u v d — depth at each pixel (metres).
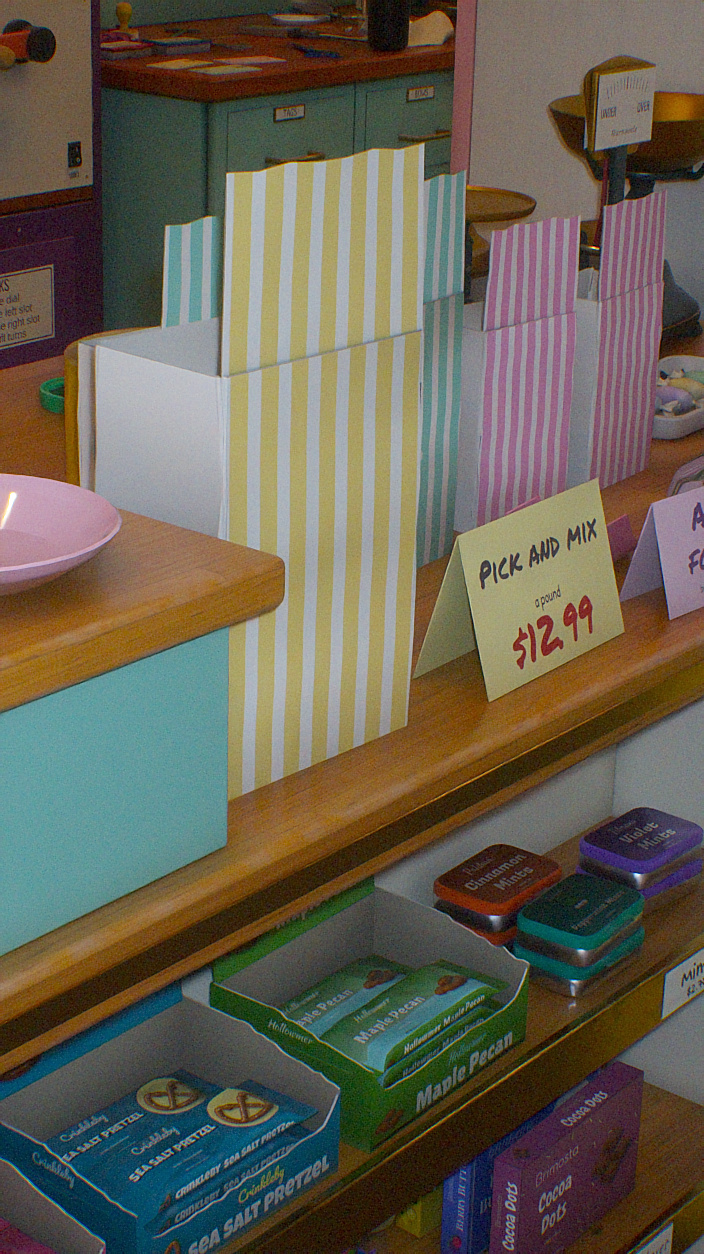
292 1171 1.138
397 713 1.113
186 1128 1.123
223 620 0.919
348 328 1.016
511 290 1.358
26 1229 1.066
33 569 0.862
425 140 3.758
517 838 1.484
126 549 0.943
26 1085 1.128
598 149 1.700
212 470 0.981
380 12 3.709
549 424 1.415
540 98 2.024
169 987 1.200
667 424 1.593
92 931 0.919
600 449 1.475
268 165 3.531
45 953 0.901
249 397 0.977
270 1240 1.096
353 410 1.031
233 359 0.967
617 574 1.337
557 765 1.161
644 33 1.942
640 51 1.949
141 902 0.943
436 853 1.412
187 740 0.953
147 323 3.598
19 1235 1.053
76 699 0.894
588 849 1.436
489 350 1.356
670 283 1.868
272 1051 1.177
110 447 1.021
